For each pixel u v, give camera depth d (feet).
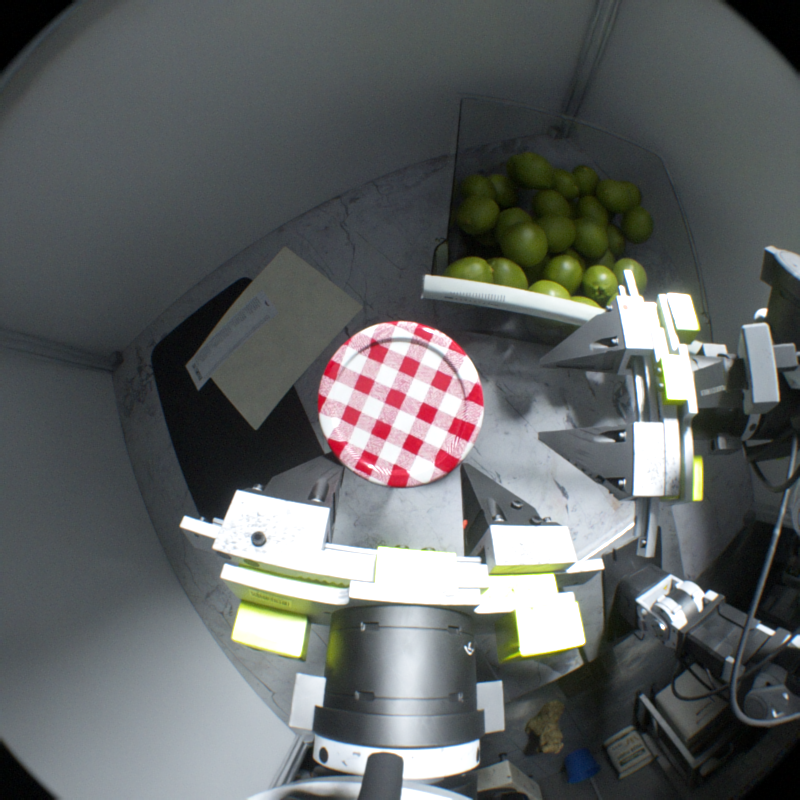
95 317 1.329
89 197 0.689
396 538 1.530
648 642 3.692
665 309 0.524
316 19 0.503
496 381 1.541
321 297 1.653
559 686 3.826
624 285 0.653
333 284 1.652
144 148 0.699
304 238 1.699
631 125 1.033
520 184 1.385
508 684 1.390
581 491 1.458
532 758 3.604
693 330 0.471
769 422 0.337
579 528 1.443
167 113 0.618
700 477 0.449
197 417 1.670
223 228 1.469
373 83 0.959
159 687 0.908
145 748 0.491
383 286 1.628
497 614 0.335
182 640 1.321
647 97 0.753
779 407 0.314
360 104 1.072
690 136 0.708
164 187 0.965
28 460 0.843
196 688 1.132
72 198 0.614
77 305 1.135
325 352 1.630
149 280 1.439
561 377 1.510
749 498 1.281
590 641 1.319
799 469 0.193
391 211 1.661
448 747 0.177
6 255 0.476
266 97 0.819
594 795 2.004
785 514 0.871
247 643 0.306
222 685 1.327
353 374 0.534
